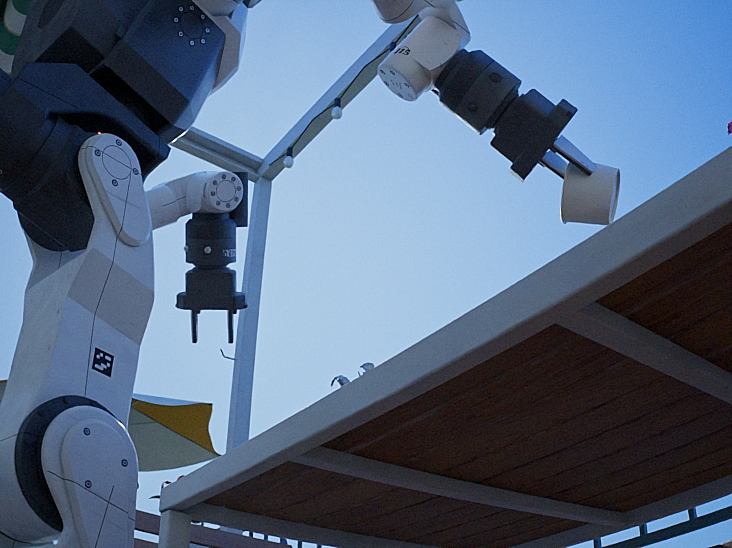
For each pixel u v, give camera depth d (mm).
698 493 1053
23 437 623
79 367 724
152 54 911
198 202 1188
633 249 490
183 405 4170
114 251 786
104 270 773
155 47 917
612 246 508
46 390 679
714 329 624
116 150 826
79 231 829
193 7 981
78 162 794
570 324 570
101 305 771
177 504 991
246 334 2687
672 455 912
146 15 912
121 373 768
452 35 893
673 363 634
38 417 645
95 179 789
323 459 833
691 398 753
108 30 874
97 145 803
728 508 1124
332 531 1185
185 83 950
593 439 844
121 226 796
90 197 789
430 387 653
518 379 697
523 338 579
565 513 1055
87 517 615
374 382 693
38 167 774
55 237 841
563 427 806
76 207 804
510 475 946
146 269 819
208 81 1008
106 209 793
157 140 925
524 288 570
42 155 774
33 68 779
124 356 780
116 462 667
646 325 615
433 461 891
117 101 884
